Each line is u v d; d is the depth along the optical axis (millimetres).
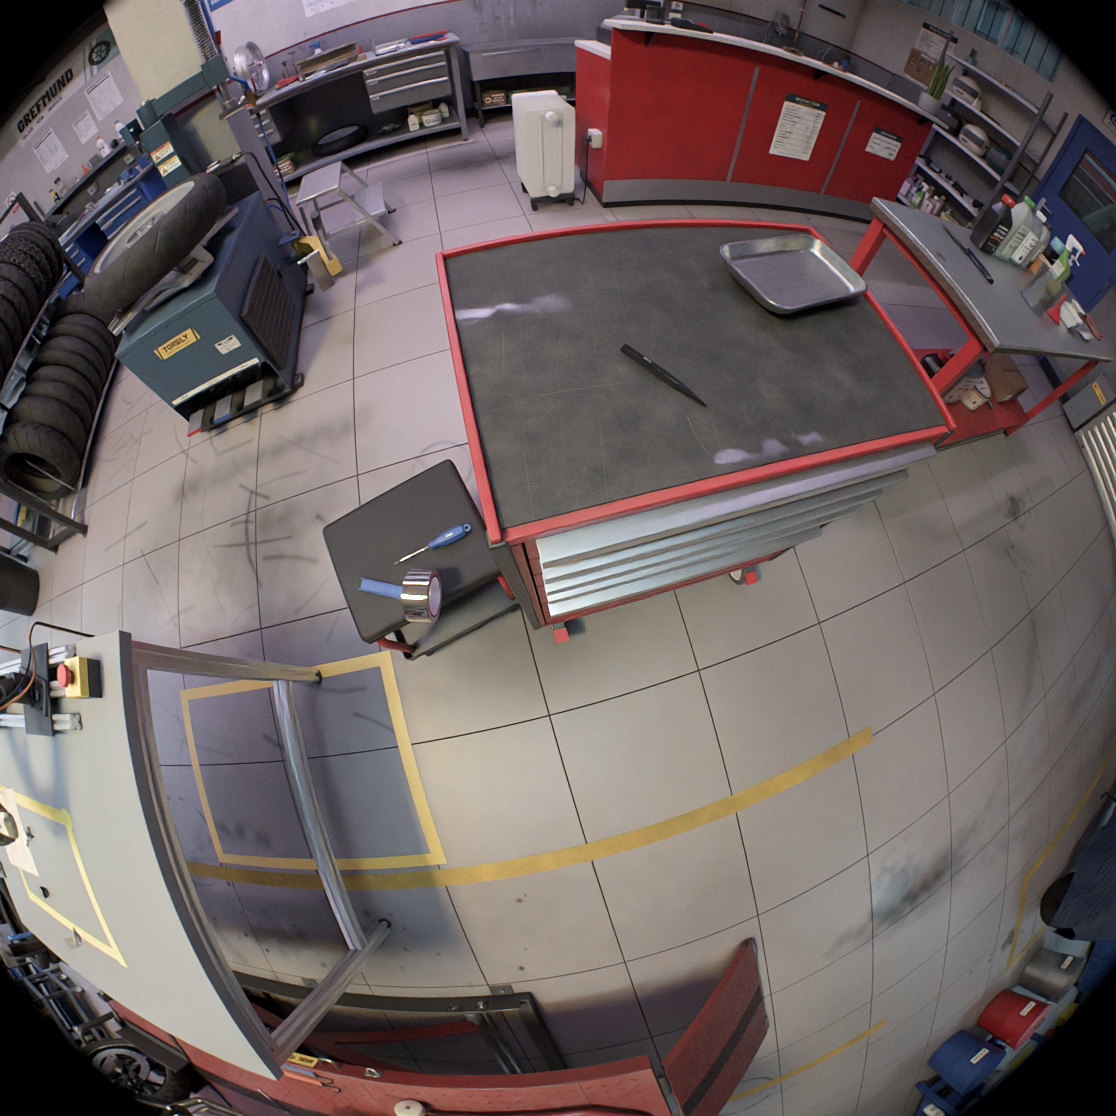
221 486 1420
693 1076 462
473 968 912
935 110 913
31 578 1212
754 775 1114
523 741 1163
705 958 910
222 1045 209
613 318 499
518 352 482
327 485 1411
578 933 964
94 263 675
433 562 925
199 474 1442
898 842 986
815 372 479
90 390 1368
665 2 1490
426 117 2046
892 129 1214
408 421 1479
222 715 1155
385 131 2095
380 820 1078
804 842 1029
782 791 1092
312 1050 672
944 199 1931
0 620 1186
